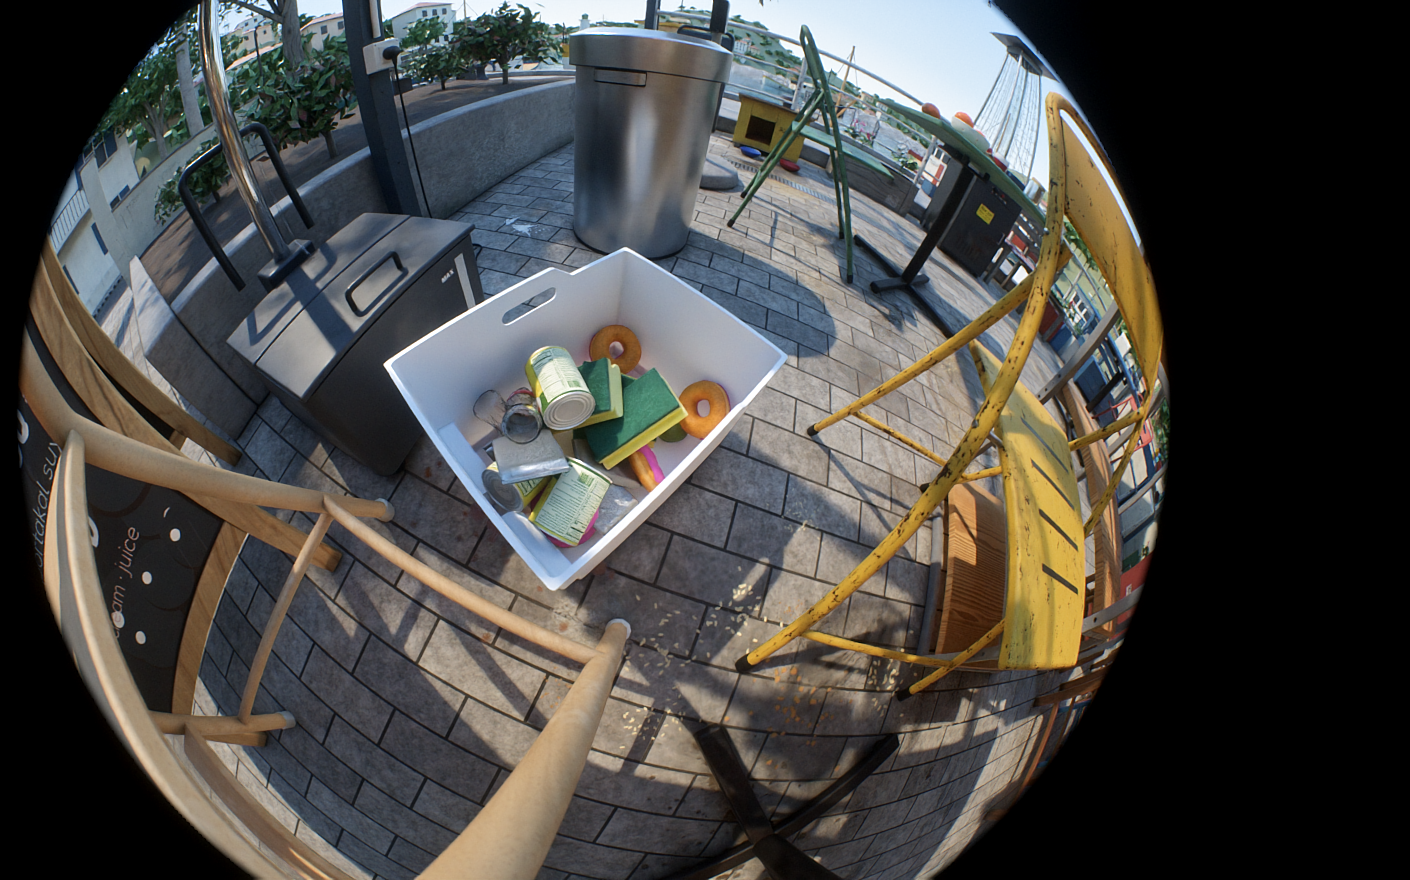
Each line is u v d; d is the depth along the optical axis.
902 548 0.552
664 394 0.510
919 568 0.523
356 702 0.381
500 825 0.062
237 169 0.272
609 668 0.280
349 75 0.727
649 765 0.369
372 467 0.529
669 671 0.460
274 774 0.219
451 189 1.062
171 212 1.395
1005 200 0.878
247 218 0.744
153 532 0.182
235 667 0.339
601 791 0.341
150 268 0.776
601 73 0.539
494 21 1.216
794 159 1.756
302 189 0.580
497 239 1.034
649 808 0.319
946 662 0.297
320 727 0.332
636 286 0.597
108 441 0.070
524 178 1.323
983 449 0.472
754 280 0.977
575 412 0.500
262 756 0.236
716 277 0.967
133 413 0.158
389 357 0.469
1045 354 1.187
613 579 0.540
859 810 0.229
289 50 0.887
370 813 0.245
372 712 0.377
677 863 0.235
